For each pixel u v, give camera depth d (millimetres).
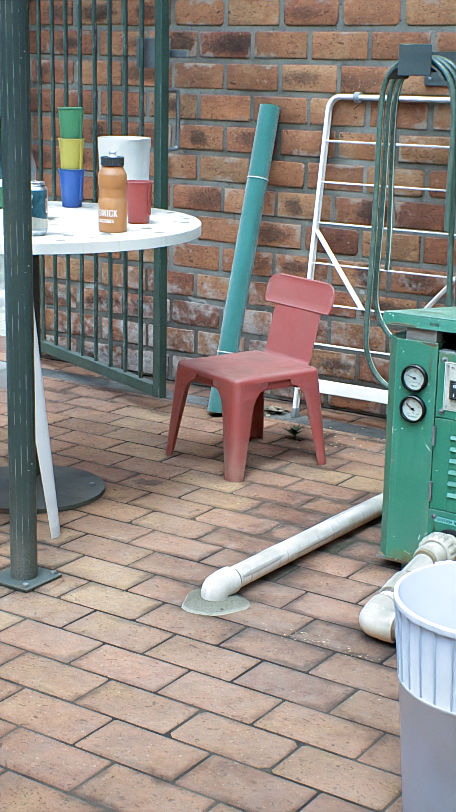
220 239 4665
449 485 2964
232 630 2751
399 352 2972
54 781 2164
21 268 2801
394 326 4357
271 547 3060
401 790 2161
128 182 3341
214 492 3635
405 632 1949
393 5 4140
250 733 2331
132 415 4408
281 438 4178
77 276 5059
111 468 3830
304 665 2598
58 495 3517
